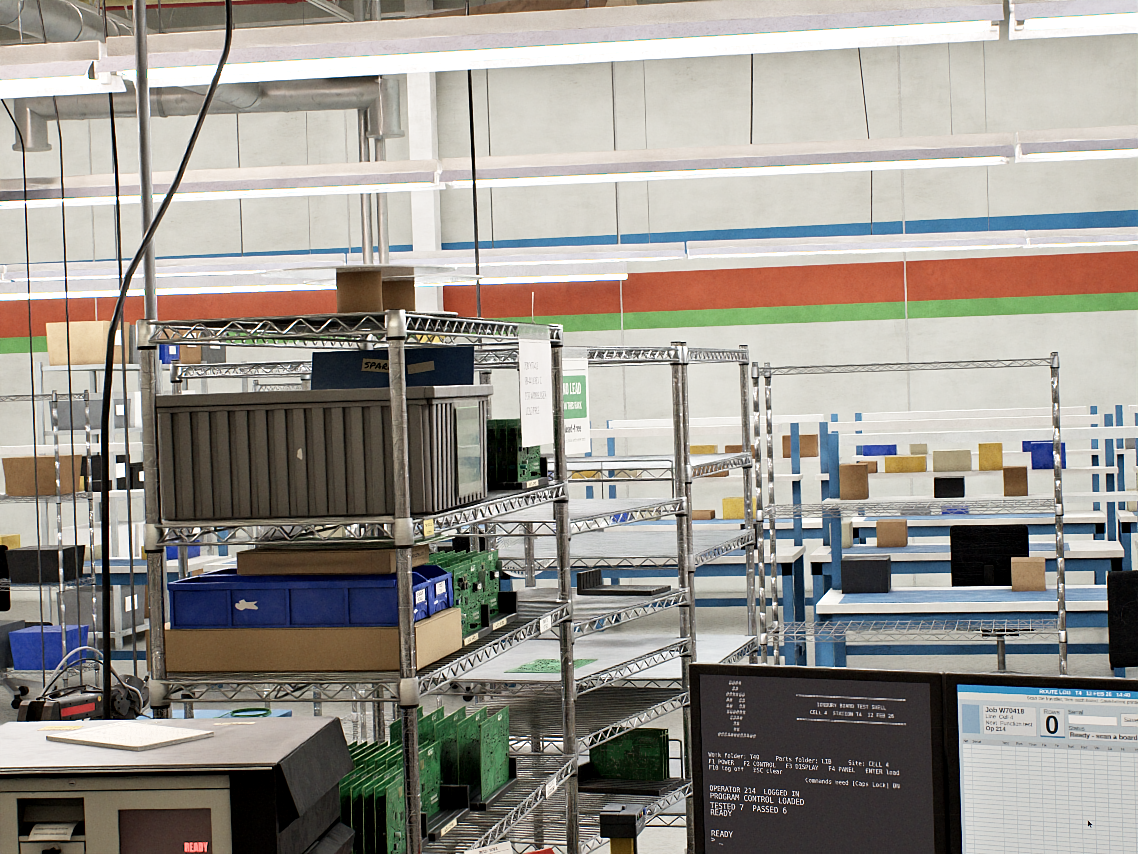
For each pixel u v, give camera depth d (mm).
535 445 4266
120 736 3052
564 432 4561
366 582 3501
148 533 3478
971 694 2817
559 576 4559
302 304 19184
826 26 5550
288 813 2842
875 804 2887
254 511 3556
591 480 5507
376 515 3528
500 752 4176
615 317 18602
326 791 3021
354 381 3979
